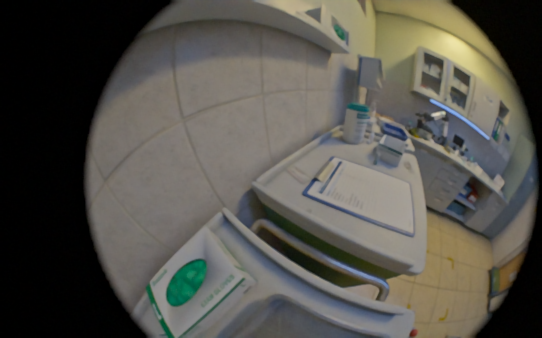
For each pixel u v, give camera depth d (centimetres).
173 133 12.8
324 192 33.6
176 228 16.9
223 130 22.3
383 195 33.1
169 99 9.3
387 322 10.0
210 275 11.4
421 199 32.2
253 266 19.0
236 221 23.1
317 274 68.7
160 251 12.1
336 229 23.2
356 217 28.4
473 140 78.5
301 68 32.2
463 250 75.1
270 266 19.4
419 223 25.7
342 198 32.2
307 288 16.8
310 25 15.7
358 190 34.5
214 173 24.1
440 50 43.8
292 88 34.0
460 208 105.4
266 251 19.3
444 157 92.0
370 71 50.1
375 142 62.9
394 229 24.9
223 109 20.1
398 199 31.9
